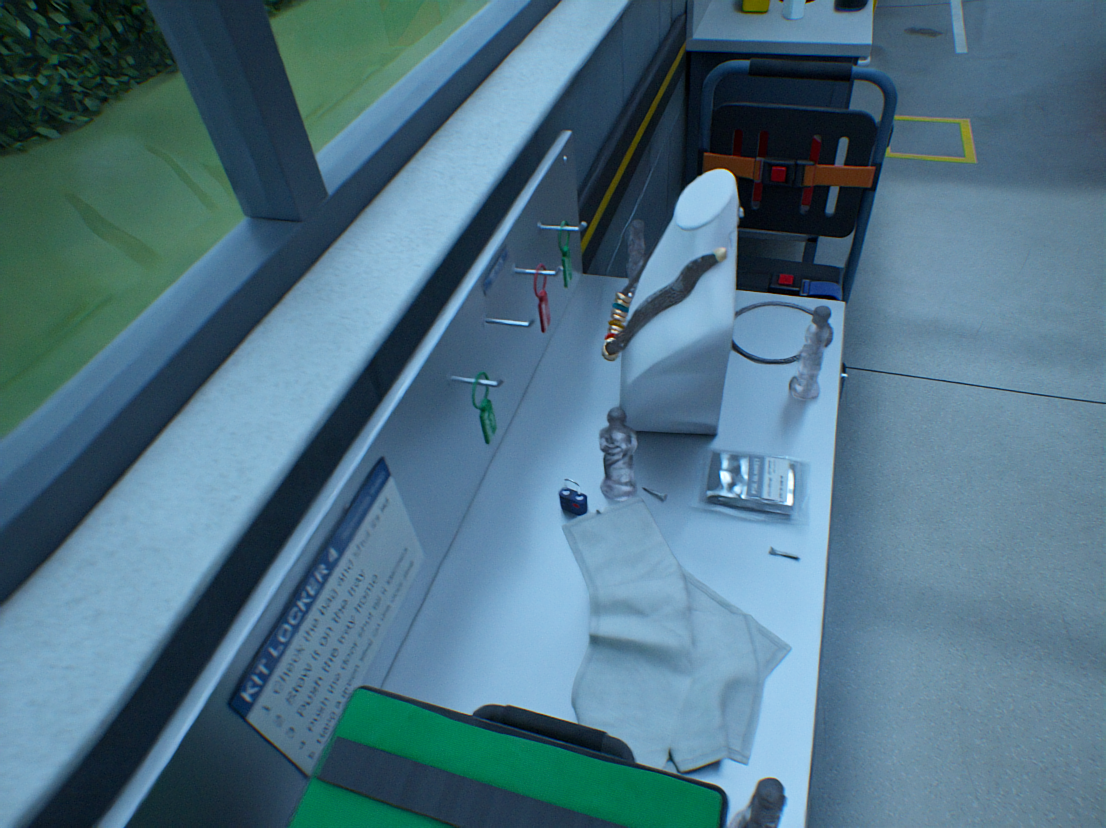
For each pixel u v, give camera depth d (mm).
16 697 384
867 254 2450
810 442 781
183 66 556
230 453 498
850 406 1968
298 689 500
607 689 599
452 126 845
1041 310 2169
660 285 686
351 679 572
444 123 858
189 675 455
